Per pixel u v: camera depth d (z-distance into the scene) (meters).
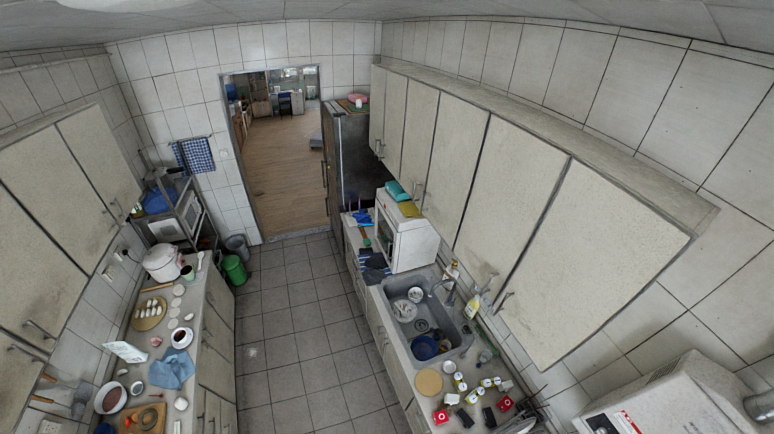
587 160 0.507
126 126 1.560
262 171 4.501
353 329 2.299
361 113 1.939
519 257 0.760
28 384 0.444
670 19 0.333
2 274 0.450
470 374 1.298
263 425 1.549
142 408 0.914
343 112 1.905
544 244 0.658
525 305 0.762
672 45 0.423
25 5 0.273
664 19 0.346
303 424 1.602
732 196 0.381
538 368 0.726
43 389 0.620
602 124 0.669
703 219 0.355
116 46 1.291
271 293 2.518
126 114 1.559
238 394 1.696
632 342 0.660
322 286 2.657
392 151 1.599
